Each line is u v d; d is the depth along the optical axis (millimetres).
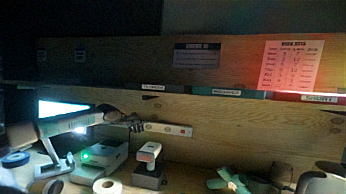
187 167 780
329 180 481
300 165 683
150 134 848
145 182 604
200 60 738
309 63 633
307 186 537
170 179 675
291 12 745
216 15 829
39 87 919
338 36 601
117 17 896
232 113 730
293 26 750
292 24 750
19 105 1173
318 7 718
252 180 581
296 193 500
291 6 743
